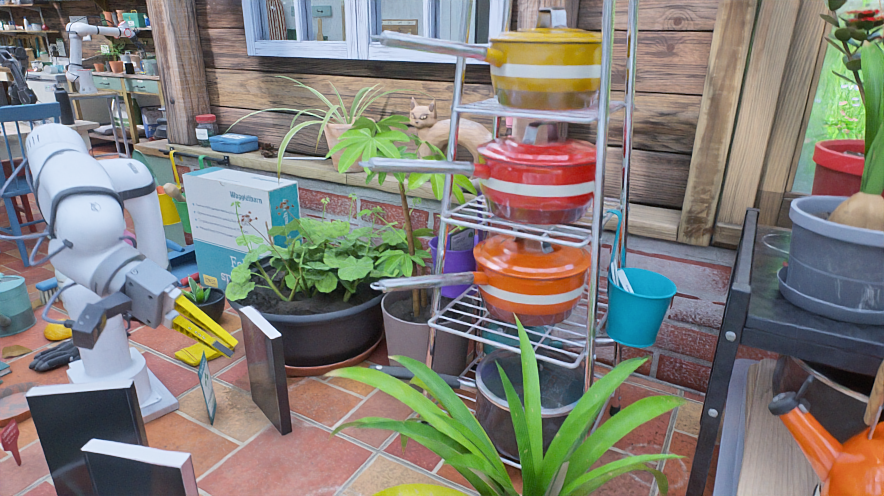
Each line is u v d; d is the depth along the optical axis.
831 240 0.601
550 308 0.893
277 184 1.416
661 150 1.153
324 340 1.155
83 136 3.564
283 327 1.121
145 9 6.001
